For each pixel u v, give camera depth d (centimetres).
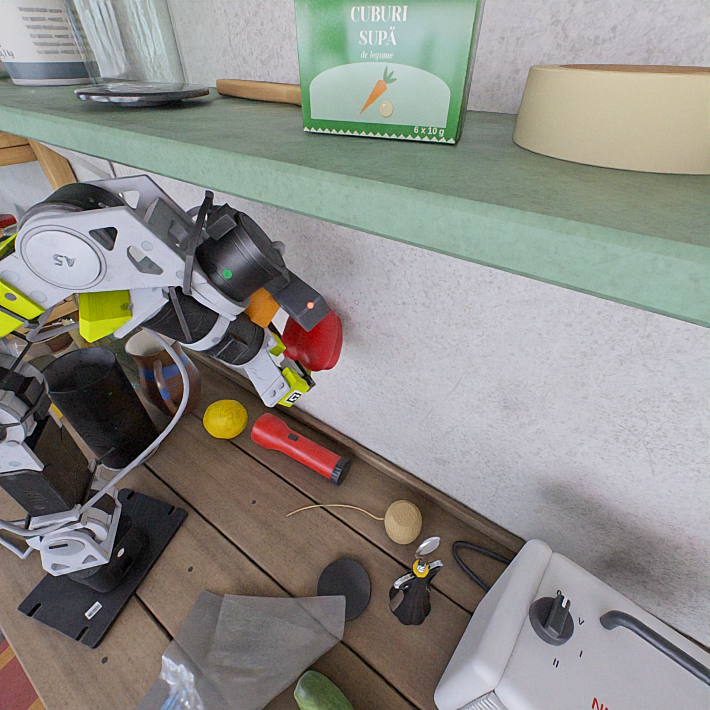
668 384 30.2
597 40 22.0
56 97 31.6
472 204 11.3
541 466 43.2
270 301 34.6
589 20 21.8
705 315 9.2
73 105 27.7
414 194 12.1
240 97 31.0
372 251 40.5
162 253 23.3
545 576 31.0
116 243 22.2
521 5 23.1
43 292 23.9
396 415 54.4
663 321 28.0
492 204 11.0
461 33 14.8
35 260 21.5
